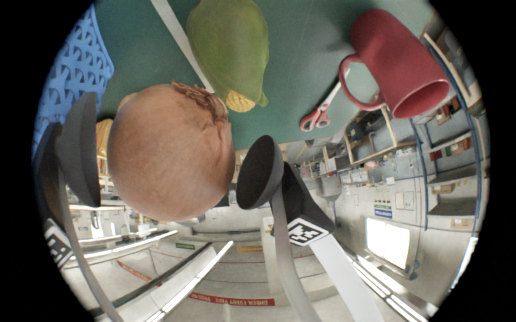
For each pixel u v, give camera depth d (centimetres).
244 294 200.5
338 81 18.0
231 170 6.7
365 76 16.0
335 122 33.7
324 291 178.0
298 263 357.4
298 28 9.7
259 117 27.8
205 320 131.9
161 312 80.2
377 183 213.2
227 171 6.2
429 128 88.2
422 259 70.4
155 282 177.8
